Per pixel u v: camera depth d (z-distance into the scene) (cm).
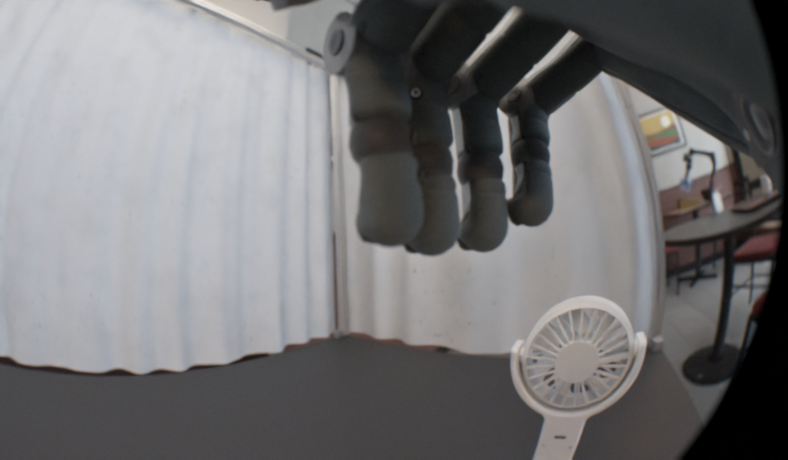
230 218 51.3
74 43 33.8
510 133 7.2
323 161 74.5
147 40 45.5
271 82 68.4
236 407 26.5
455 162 51.7
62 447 7.1
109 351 28.9
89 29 35.9
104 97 38.2
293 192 66.2
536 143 5.9
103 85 38.2
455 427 19.3
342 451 18.3
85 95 35.6
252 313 50.3
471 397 24.8
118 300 33.2
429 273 52.7
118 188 38.3
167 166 45.3
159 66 47.3
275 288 53.6
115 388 22.8
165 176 44.7
